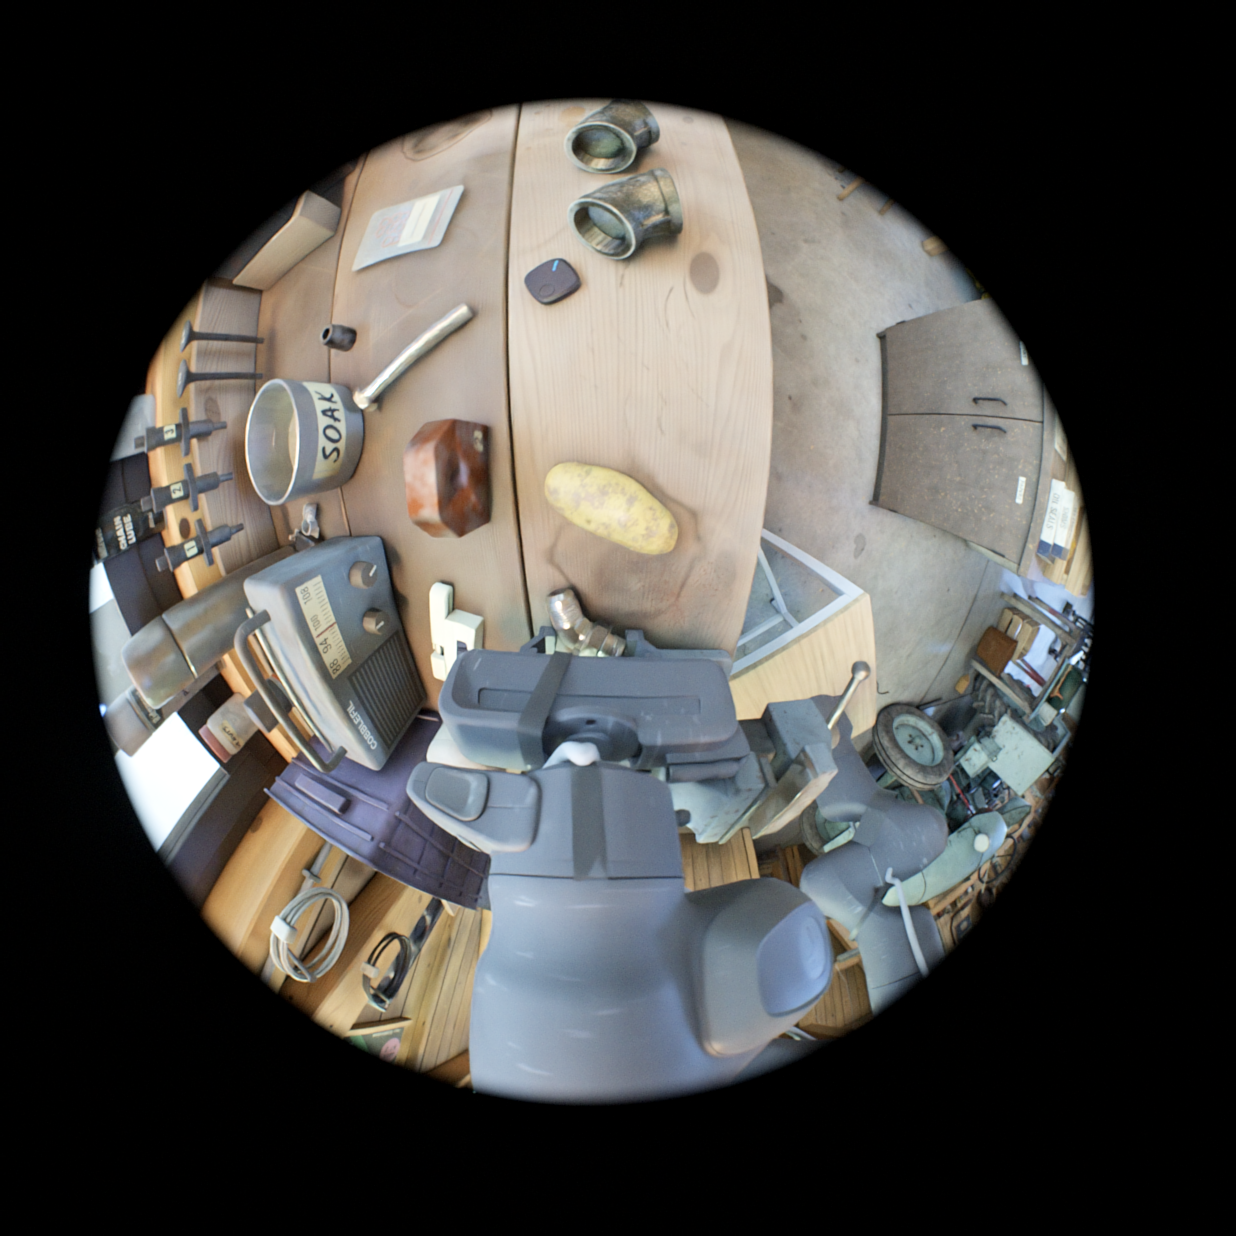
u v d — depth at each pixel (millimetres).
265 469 151
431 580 255
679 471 194
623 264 121
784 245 424
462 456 163
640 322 144
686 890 138
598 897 64
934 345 284
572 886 67
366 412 182
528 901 64
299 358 145
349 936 230
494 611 264
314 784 205
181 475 97
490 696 171
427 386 173
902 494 656
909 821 180
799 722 217
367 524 233
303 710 192
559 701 172
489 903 723
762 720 247
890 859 164
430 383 172
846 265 382
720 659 247
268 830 201
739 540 212
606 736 154
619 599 246
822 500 909
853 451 790
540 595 252
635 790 102
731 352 146
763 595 1129
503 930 59
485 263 121
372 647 233
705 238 99
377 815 203
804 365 680
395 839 197
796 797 159
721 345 145
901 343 412
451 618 253
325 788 205
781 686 456
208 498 134
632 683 184
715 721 157
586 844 80
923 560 917
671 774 140
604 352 158
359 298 124
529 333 153
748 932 54
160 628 70
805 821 1729
